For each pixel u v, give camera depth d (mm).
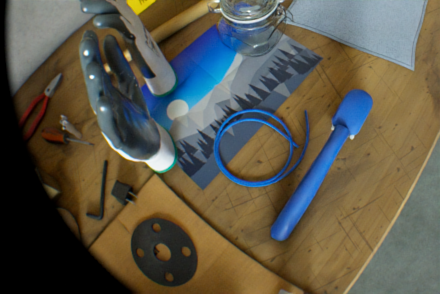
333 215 341
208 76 461
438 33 591
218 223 308
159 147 308
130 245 245
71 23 455
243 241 298
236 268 267
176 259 252
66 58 422
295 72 490
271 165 379
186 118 404
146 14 533
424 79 510
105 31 486
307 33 551
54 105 349
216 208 322
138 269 223
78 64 421
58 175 271
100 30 485
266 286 256
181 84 442
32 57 368
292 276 274
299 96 461
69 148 310
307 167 385
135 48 309
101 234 238
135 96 301
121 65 271
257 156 385
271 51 513
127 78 288
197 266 255
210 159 369
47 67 394
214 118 413
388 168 396
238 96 445
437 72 523
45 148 290
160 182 325
